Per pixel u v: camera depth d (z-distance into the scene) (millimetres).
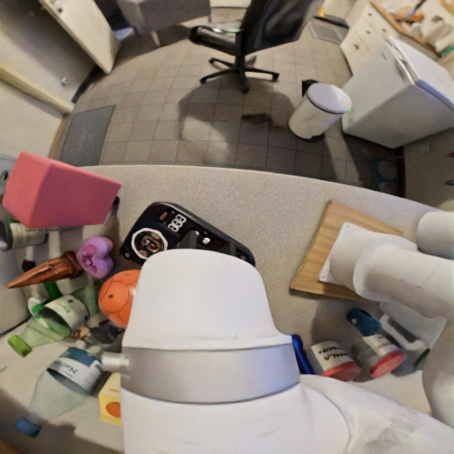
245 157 1140
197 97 1071
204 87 1058
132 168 279
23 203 106
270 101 1083
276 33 441
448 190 692
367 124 874
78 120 1052
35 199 107
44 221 126
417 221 299
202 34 508
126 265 300
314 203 292
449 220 219
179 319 58
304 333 324
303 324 321
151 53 965
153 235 248
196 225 244
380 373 223
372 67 531
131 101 1057
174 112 1085
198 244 252
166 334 50
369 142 1126
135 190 284
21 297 304
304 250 301
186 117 1094
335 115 750
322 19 810
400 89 438
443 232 228
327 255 292
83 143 1087
